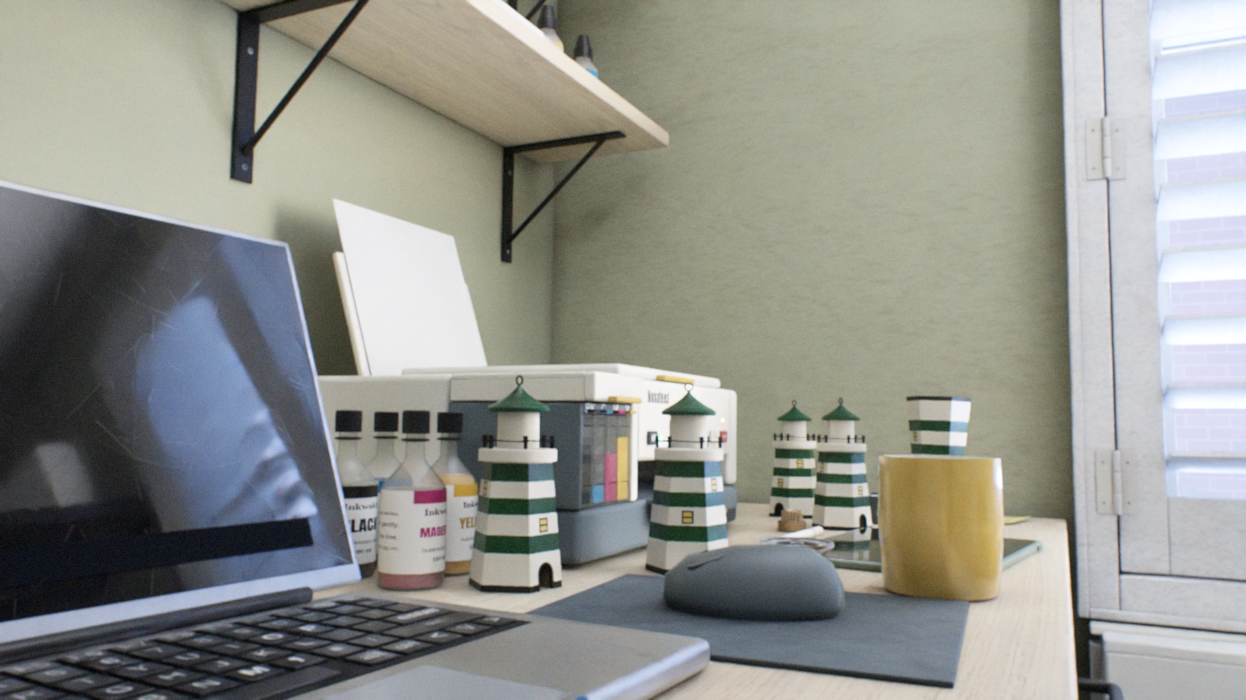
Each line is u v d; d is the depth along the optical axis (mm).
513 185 1417
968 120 1247
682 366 1404
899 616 519
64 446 403
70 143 779
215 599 437
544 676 342
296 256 1009
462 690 322
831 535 932
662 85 1457
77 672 334
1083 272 1114
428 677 338
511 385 720
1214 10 1097
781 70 1371
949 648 445
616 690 334
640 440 788
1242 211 1096
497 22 963
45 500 387
